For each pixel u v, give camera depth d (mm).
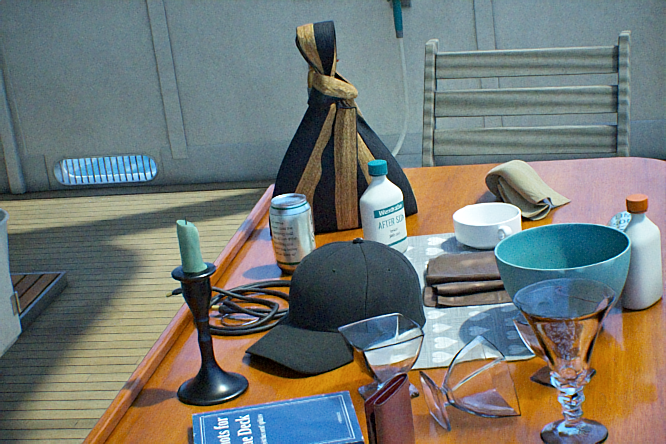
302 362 1953
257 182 5291
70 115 5375
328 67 2407
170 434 1834
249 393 1921
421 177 2727
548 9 4907
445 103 3257
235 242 2436
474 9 4947
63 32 5263
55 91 5352
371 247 2039
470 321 2056
